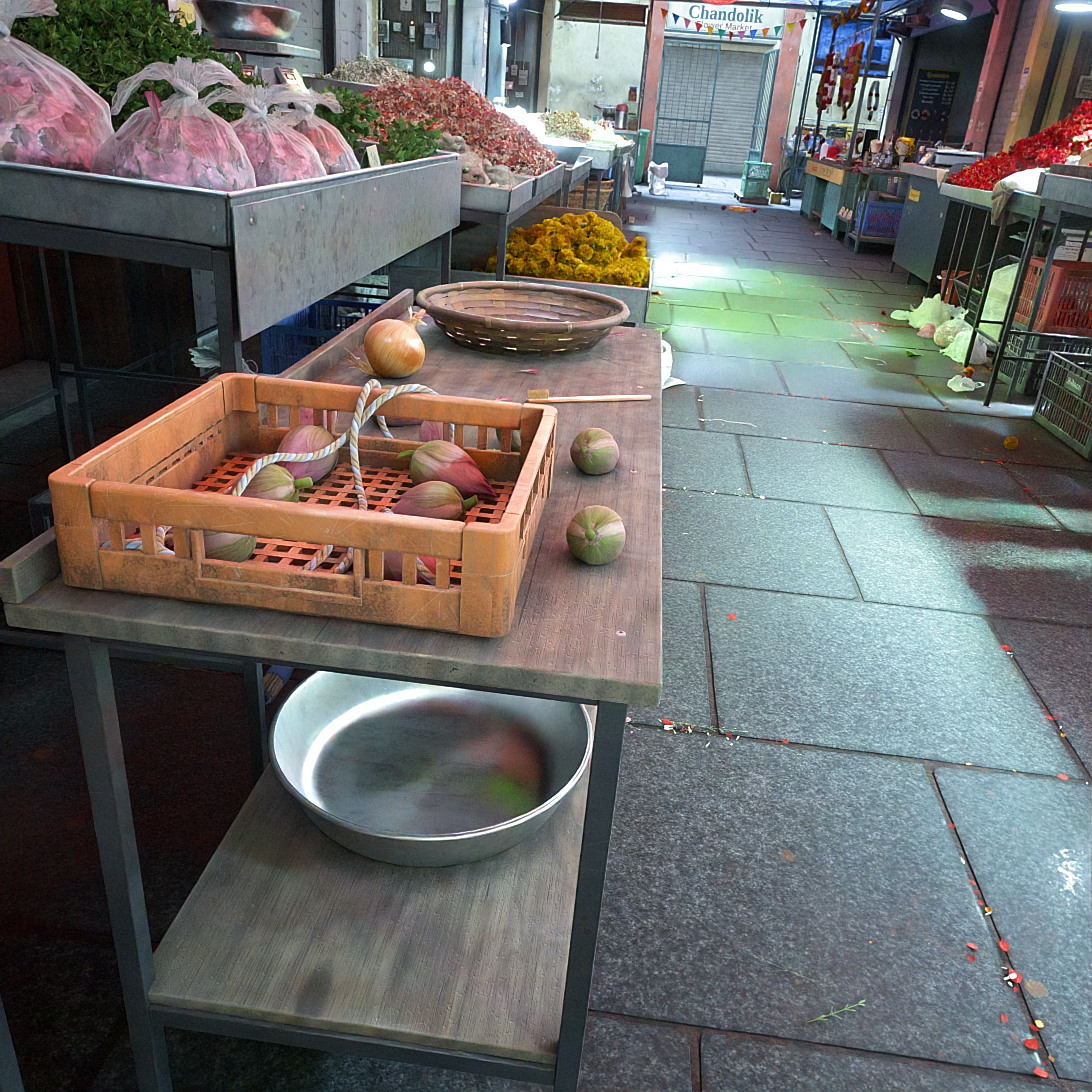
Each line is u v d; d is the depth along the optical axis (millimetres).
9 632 1328
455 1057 847
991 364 4850
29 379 3405
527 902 997
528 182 2568
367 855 1009
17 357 3565
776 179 15810
